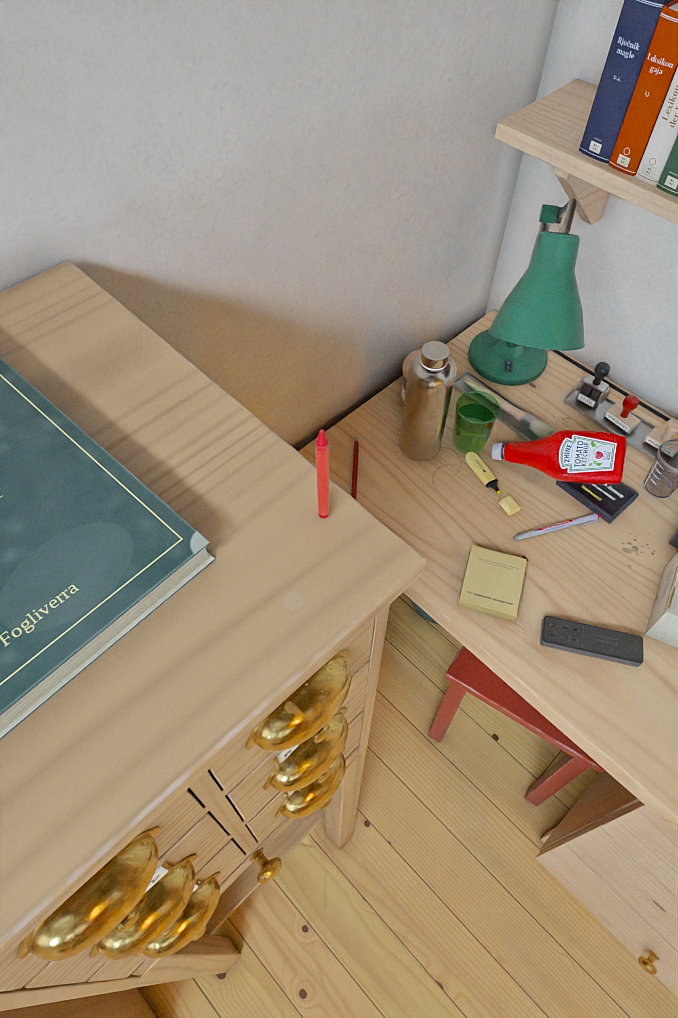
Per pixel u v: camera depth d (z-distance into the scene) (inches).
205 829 21.04
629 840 39.37
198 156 26.75
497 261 50.71
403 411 42.64
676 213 31.67
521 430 46.26
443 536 41.48
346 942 54.76
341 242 36.32
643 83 29.93
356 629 17.11
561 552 40.88
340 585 17.41
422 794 61.16
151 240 27.60
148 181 25.86
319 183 32.42
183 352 32.90
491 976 53.53
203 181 27.64
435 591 39.34
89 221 25.14
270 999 52.62
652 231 40.65
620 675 36.53
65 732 15.26
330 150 31.61
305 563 17.77
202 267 30.43
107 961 22.82
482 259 48.83
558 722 35.84
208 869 25.00
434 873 57.59
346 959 54.11
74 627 15.69
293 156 30.23
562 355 50.27
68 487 17.96
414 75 32.51
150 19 22.26
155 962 29.17
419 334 49.02
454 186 40.64
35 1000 19.22
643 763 33.94
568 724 35.13
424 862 58.06
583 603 38.96
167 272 29.20
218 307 32.71
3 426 19.15
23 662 15.20
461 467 44.52
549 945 54.72
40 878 13.62
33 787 14.60
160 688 15.85
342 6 27.23
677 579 36.53
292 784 22.86
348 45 28.63
